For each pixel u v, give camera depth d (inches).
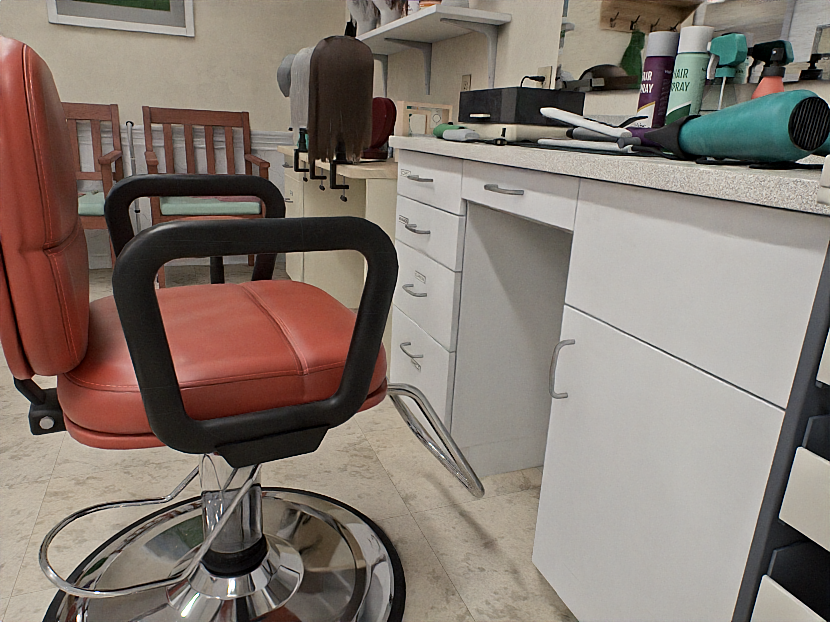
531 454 63.90
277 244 27.62
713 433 28.18
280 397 31.99
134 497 55.92
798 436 21.10
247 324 35.91
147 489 57.21
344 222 28.93
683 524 30.30
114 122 125.02
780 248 24.42
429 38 90.36
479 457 61.30
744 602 23.31
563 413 39.49
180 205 115.61
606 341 34.96
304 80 80.39
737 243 26.30
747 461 26.54
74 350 28.55
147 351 26.24
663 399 31.03
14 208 24.86
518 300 57.35
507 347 58.51
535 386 61.32
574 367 38.04
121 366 30.19
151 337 26.15
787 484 21.47
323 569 46.19
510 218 54.34
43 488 56.52
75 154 124.02
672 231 29.73
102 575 44.60
